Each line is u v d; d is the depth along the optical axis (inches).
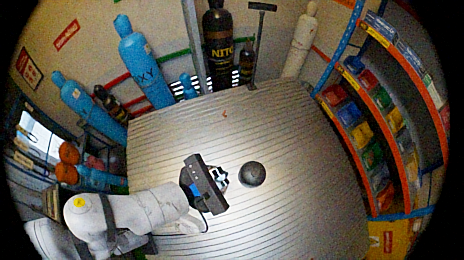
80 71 21.51
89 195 3.46
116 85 34.97
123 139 47.85
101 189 41.50
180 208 6.99
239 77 50.44
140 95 44.33
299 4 28.85
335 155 22.18
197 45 21.51
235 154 23.83
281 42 45.29
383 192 12.58
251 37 39.39
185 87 43.77
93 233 2.13
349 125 24.76
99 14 13.05
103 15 14.15
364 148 21.68
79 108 23.67
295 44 40.13
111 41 22.05
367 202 22.16
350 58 18.76
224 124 27.03
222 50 32.09
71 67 17.82
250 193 20.23
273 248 14.69
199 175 8.55
